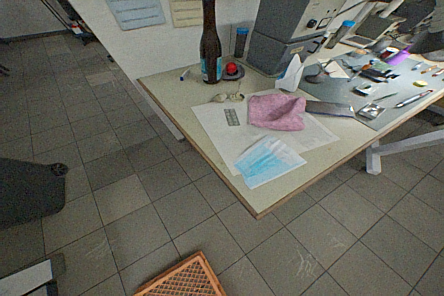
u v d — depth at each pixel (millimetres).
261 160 333
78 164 1103
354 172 1098
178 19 426
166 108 440
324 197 991
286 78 421
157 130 1302
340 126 408
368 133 395
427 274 772
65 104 1477
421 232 882
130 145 1207
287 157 348
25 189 763
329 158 349
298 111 384
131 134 1272
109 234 853
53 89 1611
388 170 1112
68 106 1461
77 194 978
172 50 501
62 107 1451
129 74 503
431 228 895
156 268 770
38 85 1648
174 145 1214
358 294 725
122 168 1090
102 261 783
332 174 1087
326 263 792
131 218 902
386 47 644
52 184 909
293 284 742
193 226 882
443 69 568
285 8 364
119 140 1234
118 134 1270
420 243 850
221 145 365
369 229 888
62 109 1435
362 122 416
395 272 776
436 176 1090
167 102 455
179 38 477
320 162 343
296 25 373
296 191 303
